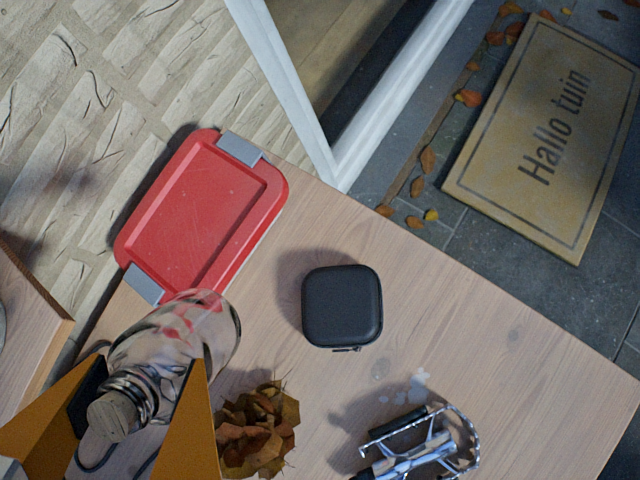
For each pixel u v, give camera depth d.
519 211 1.280
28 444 0.110
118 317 0.536
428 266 0.471
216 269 0.454
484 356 0.439
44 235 0.435
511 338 0.437
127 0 0.365
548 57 1.357
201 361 0.158
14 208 0.382
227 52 0.528
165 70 0.462
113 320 0.537
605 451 0.387
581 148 1.273
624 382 0.398
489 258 1.291
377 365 0.461
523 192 1.289
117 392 0.140
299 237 0.507
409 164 1.407
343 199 0.506
